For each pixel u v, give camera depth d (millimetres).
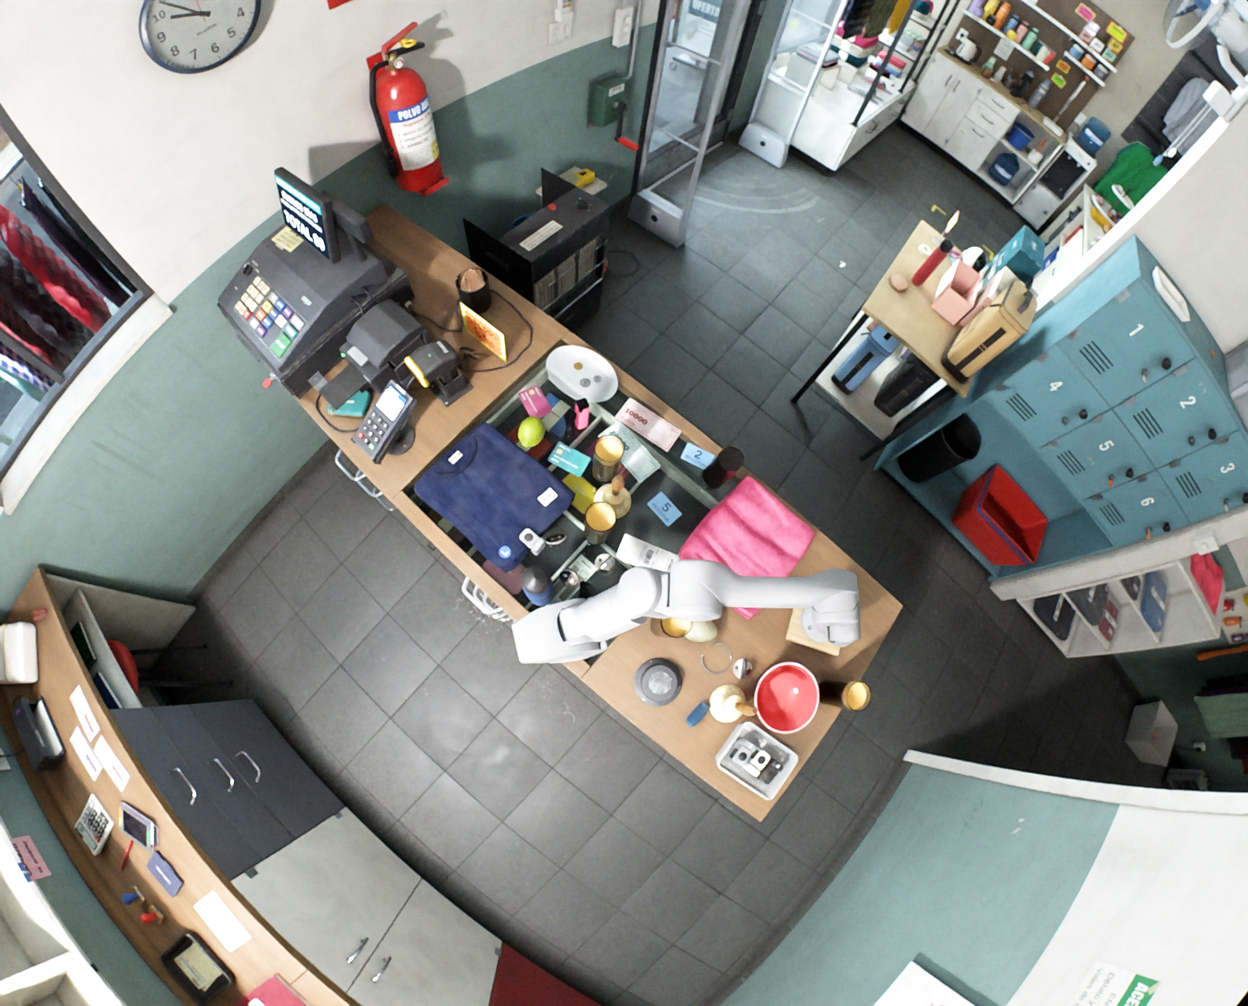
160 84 579
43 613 907
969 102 2658
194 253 962
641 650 1012
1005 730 1836
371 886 1225
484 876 1577
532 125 1618
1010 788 1160
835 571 618
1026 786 1095
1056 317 1165
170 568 1565
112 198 669
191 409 1273
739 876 1624
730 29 1362
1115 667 1929
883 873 1371
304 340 1031
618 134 1880
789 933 1482
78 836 724
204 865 781
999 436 1793
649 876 1615
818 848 1666
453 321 1229
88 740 825
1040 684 1912
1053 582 1679
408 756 1706
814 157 2844
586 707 1815
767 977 1343
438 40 1044
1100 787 823
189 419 1287
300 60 806
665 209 2370
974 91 2548
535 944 1494
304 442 1875
